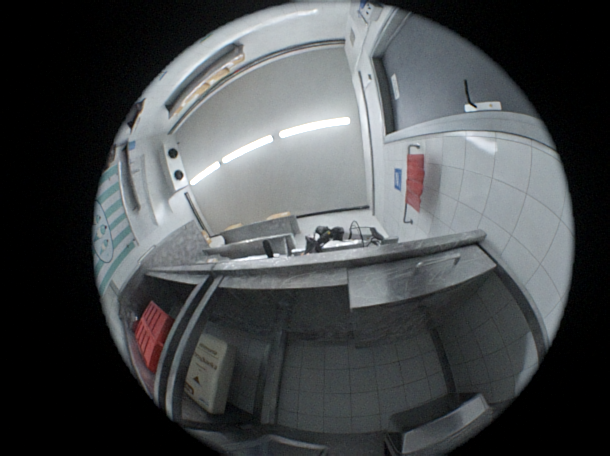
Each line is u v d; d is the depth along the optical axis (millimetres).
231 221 2689
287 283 316
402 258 320
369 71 637
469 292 258
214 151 1679
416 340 577
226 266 366
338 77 1121
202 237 1630
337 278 308
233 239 2007
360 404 342
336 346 661
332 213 2442
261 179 2177
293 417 280
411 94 476
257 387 381
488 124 125
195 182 1976
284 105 1404
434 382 323
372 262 325
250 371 503
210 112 1130
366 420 251
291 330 703
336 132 1749
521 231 133
